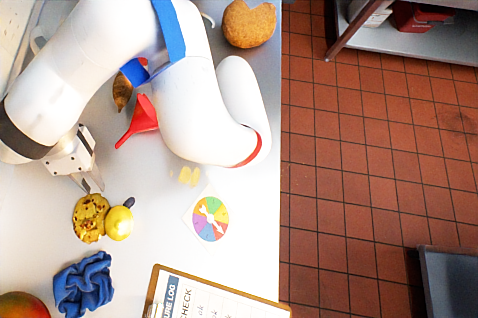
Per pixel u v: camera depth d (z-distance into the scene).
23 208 0.695
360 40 1.661
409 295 1.413
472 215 1.536
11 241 0.671
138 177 0.720
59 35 0.323
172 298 0.628
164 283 0.639
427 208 1.547
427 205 1.552
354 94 1.765
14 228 0.680
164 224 0.684
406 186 1.585
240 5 0.793
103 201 0.676
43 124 0.326
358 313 1.388
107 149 0.743
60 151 0.462
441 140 1.671
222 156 0.352
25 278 0.646
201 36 0.344
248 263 0.657
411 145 1.661
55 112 0.326
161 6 0.302
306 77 1.803
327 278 1.437
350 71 1.817
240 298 0.628
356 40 1.661
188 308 0.622
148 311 0.613
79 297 0.627
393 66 1.830
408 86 1.784
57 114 0.328
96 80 0.337
